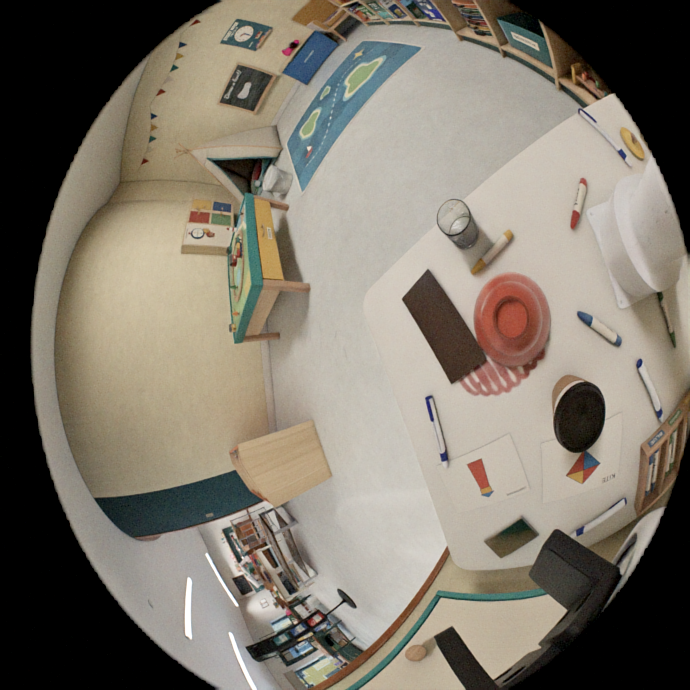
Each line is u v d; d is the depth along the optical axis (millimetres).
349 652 1915
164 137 1118
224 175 1951
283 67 1178
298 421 1822
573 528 136
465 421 298
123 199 1070
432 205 805
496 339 218
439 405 330
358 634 1837
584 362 165
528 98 329
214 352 1724
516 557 204
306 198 1510
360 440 1246
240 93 1373
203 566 3197
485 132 551
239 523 6397
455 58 465
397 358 385
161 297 1324
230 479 1890
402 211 916
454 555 300
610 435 121
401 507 1047
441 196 768
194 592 1522
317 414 1570
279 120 2112
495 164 569
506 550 218
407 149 839
